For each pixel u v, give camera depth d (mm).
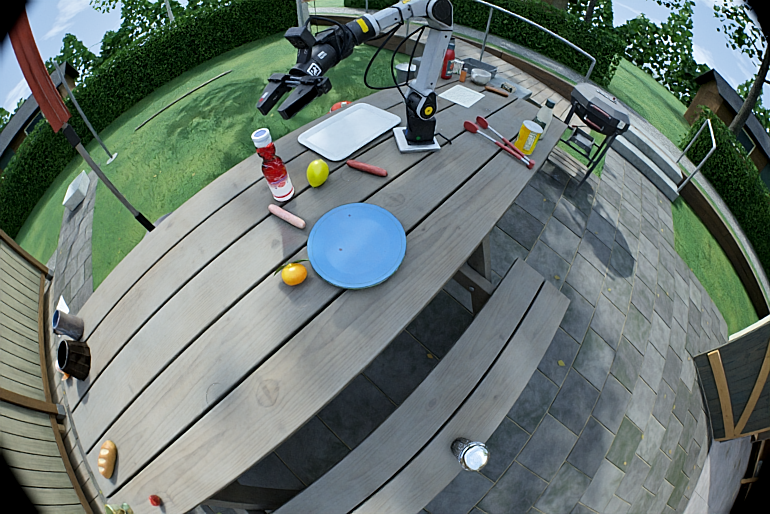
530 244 1472
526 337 748
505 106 991
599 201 1733
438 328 1203
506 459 853
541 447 864
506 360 711
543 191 1733
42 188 1907
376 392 1040
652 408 848
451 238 584
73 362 282
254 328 461
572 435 872
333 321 478
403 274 535
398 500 491
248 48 4060
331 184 665
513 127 870
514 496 738
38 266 913
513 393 654
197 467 292
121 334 409
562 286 1324
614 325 1176
